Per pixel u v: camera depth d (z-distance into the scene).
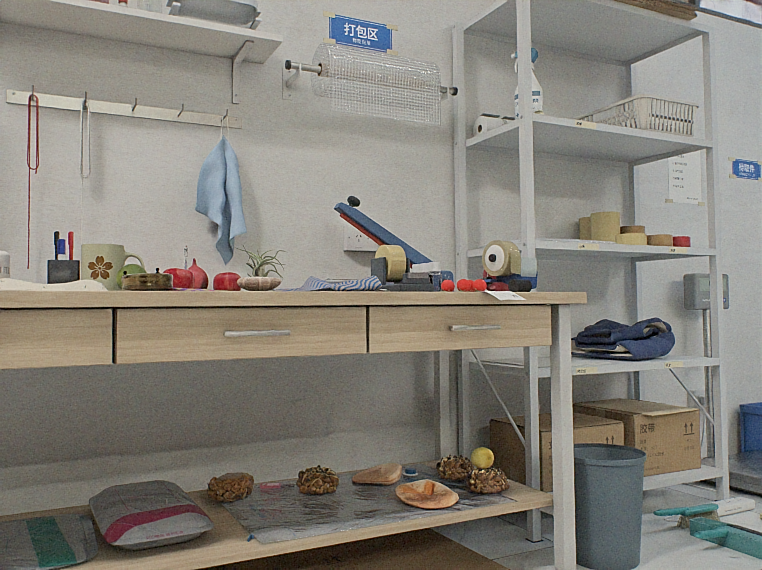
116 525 1.432
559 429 1.769
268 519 1.642
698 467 2.444
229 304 1.354
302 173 2.205
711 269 2.483
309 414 2.181
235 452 2.069
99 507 1.589
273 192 2.158
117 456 1.918
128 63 1.975
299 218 2.194
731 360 3.114
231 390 2.071
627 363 2.263
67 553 1.389
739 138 3.204
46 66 1.877
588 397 2.716
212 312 1.360
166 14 1.834
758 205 3.247
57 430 1.852
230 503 1.784
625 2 2.303
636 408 2.467
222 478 1.790
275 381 2.135
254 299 1.378
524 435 2.222
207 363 2.042
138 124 1.981
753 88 3.267
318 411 2.196
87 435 1.885
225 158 2.057
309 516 1.662
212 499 1.762
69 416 1.867
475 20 2.389
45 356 1.222
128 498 1.600
